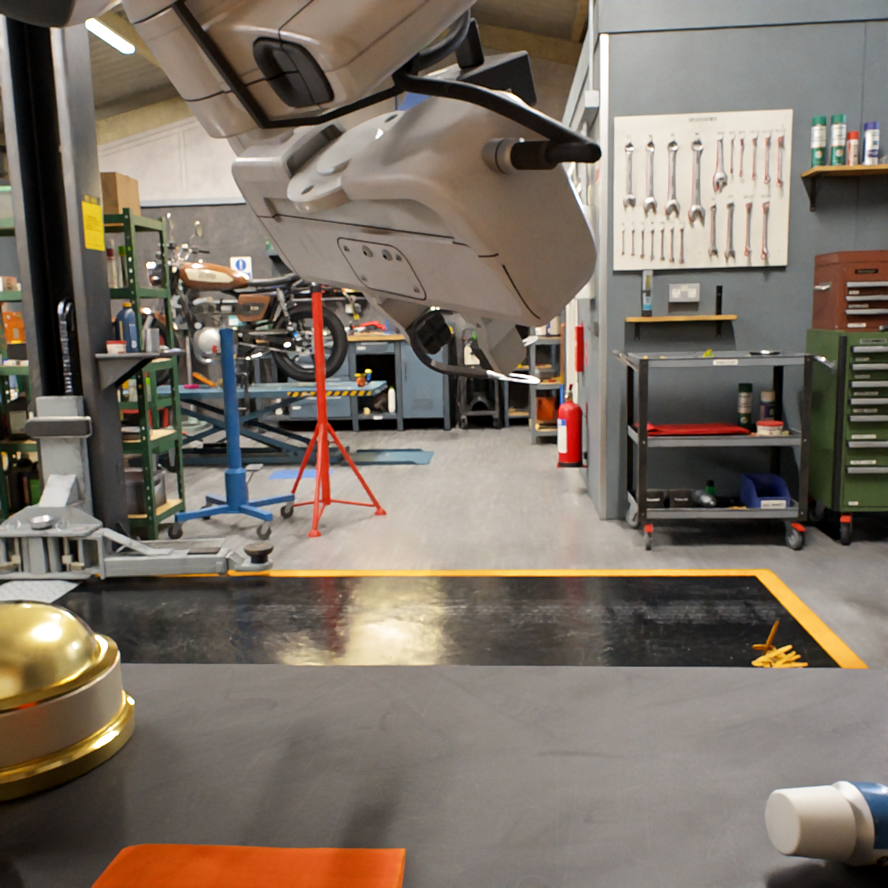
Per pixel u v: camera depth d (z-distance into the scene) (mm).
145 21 294
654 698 398
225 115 309
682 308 4287
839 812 266
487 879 274
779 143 4105
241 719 388
